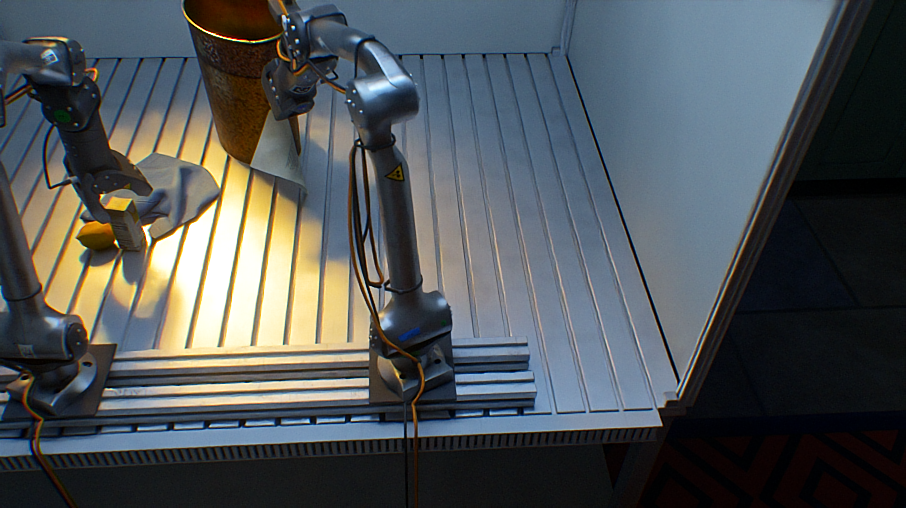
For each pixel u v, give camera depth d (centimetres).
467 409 119.6
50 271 138.4
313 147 166.5
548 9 188.9
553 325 132.2
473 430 117.2
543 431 117.5
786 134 85.1
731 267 100.1
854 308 232.4
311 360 120.6
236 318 131.6
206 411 116.3
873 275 242.2
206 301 134.2
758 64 94.8
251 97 147.7
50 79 108.5
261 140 138.9
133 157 162.5
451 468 164.9
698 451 195.0
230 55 141.8
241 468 163.7
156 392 115.7
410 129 172.1
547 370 126.5
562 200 155.9
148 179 153.8
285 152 142.0
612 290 138.4
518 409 121.2
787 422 201.8
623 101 150.2
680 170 121.5
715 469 191.5
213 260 141.4
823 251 250.0
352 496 159.7
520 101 181.2
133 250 142.7
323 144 167.4
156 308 132.8
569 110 179.0
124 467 163.3
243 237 145.9
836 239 253.7
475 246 145.7
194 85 182.7
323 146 166.9
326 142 167.9
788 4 87.3
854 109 237.5
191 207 149.9
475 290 137.6
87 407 112.8
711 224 110.2
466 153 166.3
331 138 171.0
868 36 218.5
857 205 266.3
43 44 106.1
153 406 113.9
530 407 120.1
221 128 159.4
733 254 98.8
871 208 265.4
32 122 170.5
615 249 146.0
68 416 112.0
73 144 118.9
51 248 142.6
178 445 114.2
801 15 84.7
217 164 161.5
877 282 240.0
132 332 128.9
